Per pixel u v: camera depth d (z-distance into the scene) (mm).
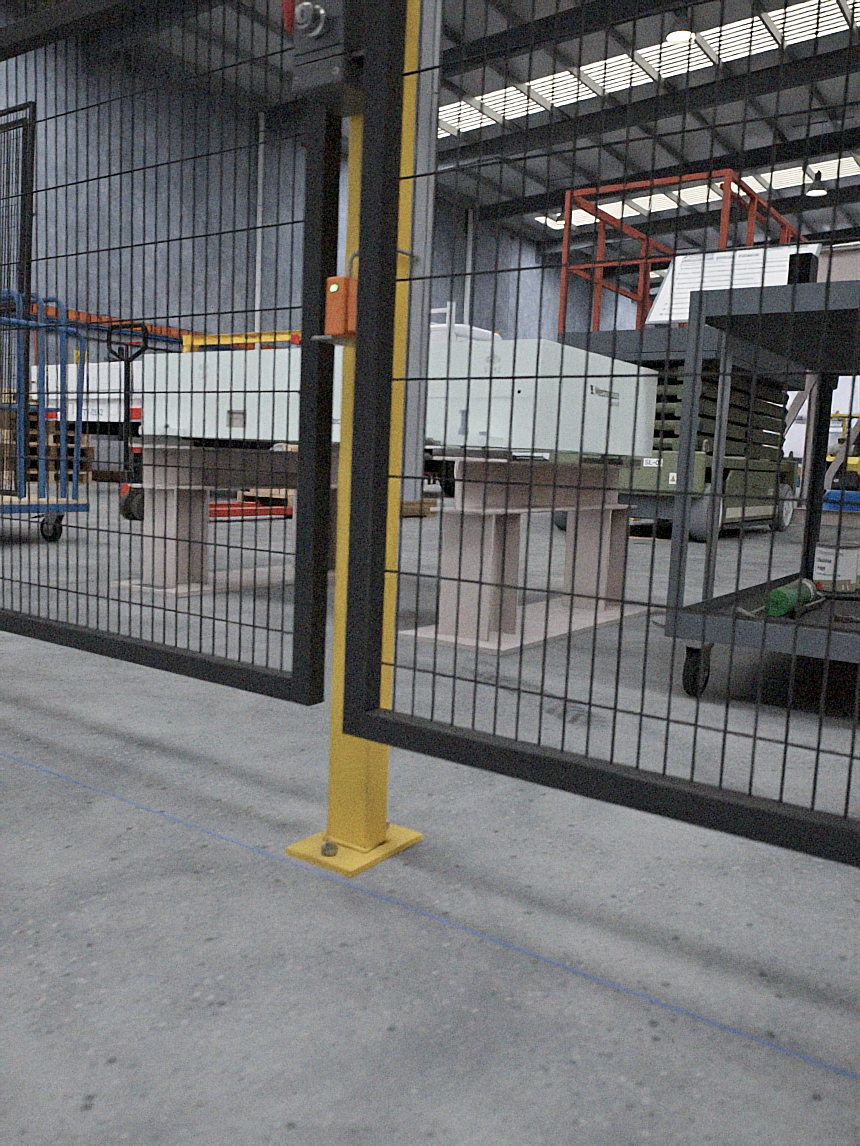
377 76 918
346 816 1105
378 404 954
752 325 1945
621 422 2714
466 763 917
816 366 2614
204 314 1215
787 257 2682
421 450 1098
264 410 2824
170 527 3030
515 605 2477
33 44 1368
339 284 964
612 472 3076
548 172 845
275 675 1157
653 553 814
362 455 963
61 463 4457
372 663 991
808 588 2227
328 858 1072
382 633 1000
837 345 2183
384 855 1091
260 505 7177
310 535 1105
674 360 6105
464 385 2411
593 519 2957
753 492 6978
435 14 1035
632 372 2741
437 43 1042
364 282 946
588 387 2510
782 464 7812
